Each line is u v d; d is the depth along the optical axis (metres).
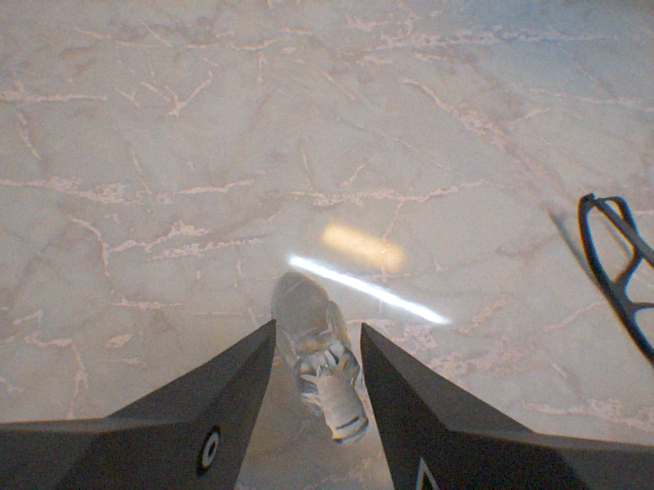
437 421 0.051
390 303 0.167
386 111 0.207
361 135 0.199
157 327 0.156
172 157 0.186
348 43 0.223
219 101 0.200
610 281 0.173
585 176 0.201
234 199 0.180
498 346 0.164
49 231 0.167
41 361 0.148
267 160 0.189
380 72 0.217
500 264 0.178
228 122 0.196
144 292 0.161
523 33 0.237
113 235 0.169
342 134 0.199
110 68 0.203
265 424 0.146
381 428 0.078
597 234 0.188
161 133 0.190
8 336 0.150
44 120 0.188
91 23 0.213
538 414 0.155
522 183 0.196
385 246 0.177
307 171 0.189
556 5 0.250
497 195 0.192
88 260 0.164
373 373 0.084
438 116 0.208
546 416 0.155
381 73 0.216
